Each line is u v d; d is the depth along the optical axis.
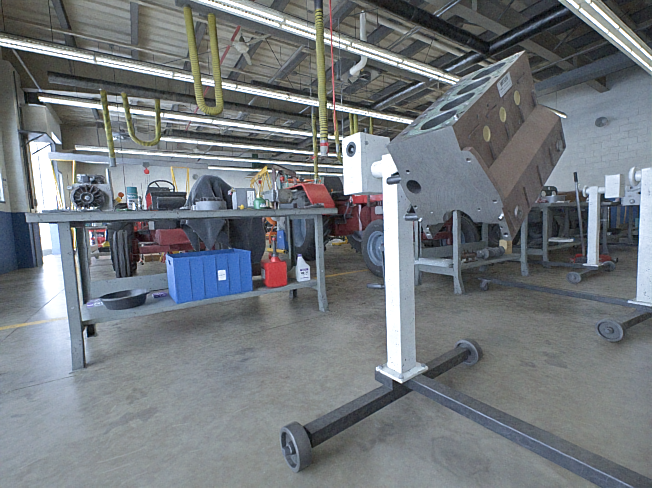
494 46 6.034
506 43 5.870
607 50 8.278
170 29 6.872
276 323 2.229
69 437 1.092
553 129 0.879
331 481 0.860
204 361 1.656
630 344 1.637
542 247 4.083
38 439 1.088
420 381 1.113
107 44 6.743
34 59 6.929
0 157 6.079
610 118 9.425
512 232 0.745
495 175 0.750
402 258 1.126
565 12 5.050
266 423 1.121
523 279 3.327
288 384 1.384
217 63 4.764
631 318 1.761
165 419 1.170
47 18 6.348
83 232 2.086
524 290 2.859
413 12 4.934
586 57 8.332
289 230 2.878
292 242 2.942
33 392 1.411
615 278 3.185
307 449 0.873
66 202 11.713
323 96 4.469
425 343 1.765
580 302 2.415
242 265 2.211
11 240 6.234
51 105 10.700
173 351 1.807
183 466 0.937
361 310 2.456
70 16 6.318
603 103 9.534
